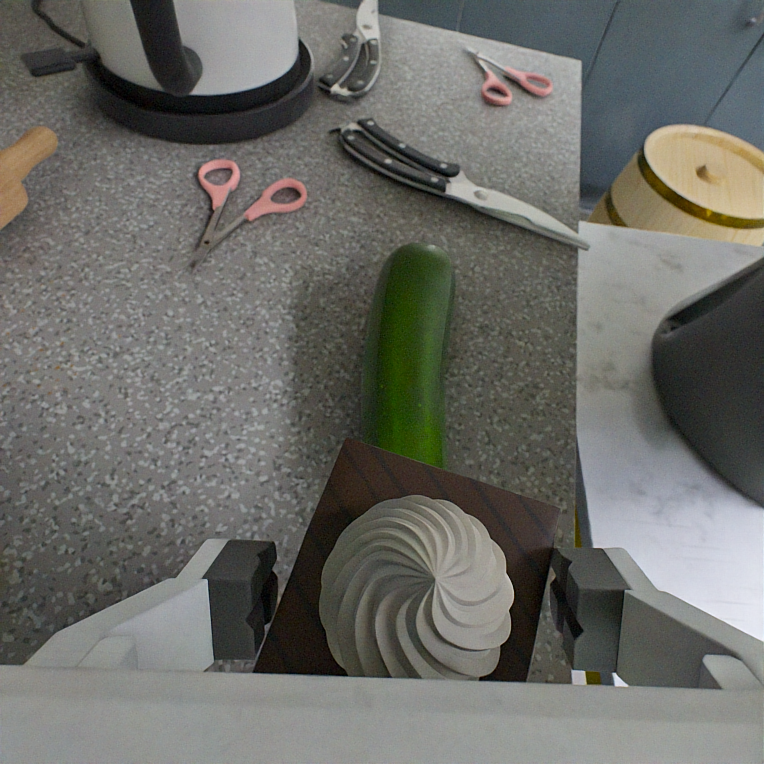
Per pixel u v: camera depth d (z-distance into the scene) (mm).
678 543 352
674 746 50
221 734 52
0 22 439
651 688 59
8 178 292
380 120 422
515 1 1326
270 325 292
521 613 99
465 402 278
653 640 85
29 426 243
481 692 57
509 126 440
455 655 81
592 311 467
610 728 52
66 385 257
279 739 51
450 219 362
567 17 1329
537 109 461
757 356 352
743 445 366
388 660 81
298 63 407
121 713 54
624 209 1213
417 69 477
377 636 81
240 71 354
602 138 1568
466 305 318
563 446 270
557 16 1332
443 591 78
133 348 273
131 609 83
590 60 1400
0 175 288
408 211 362
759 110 1409
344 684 59
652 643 85
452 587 79
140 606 84
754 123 1439
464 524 92
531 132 439
